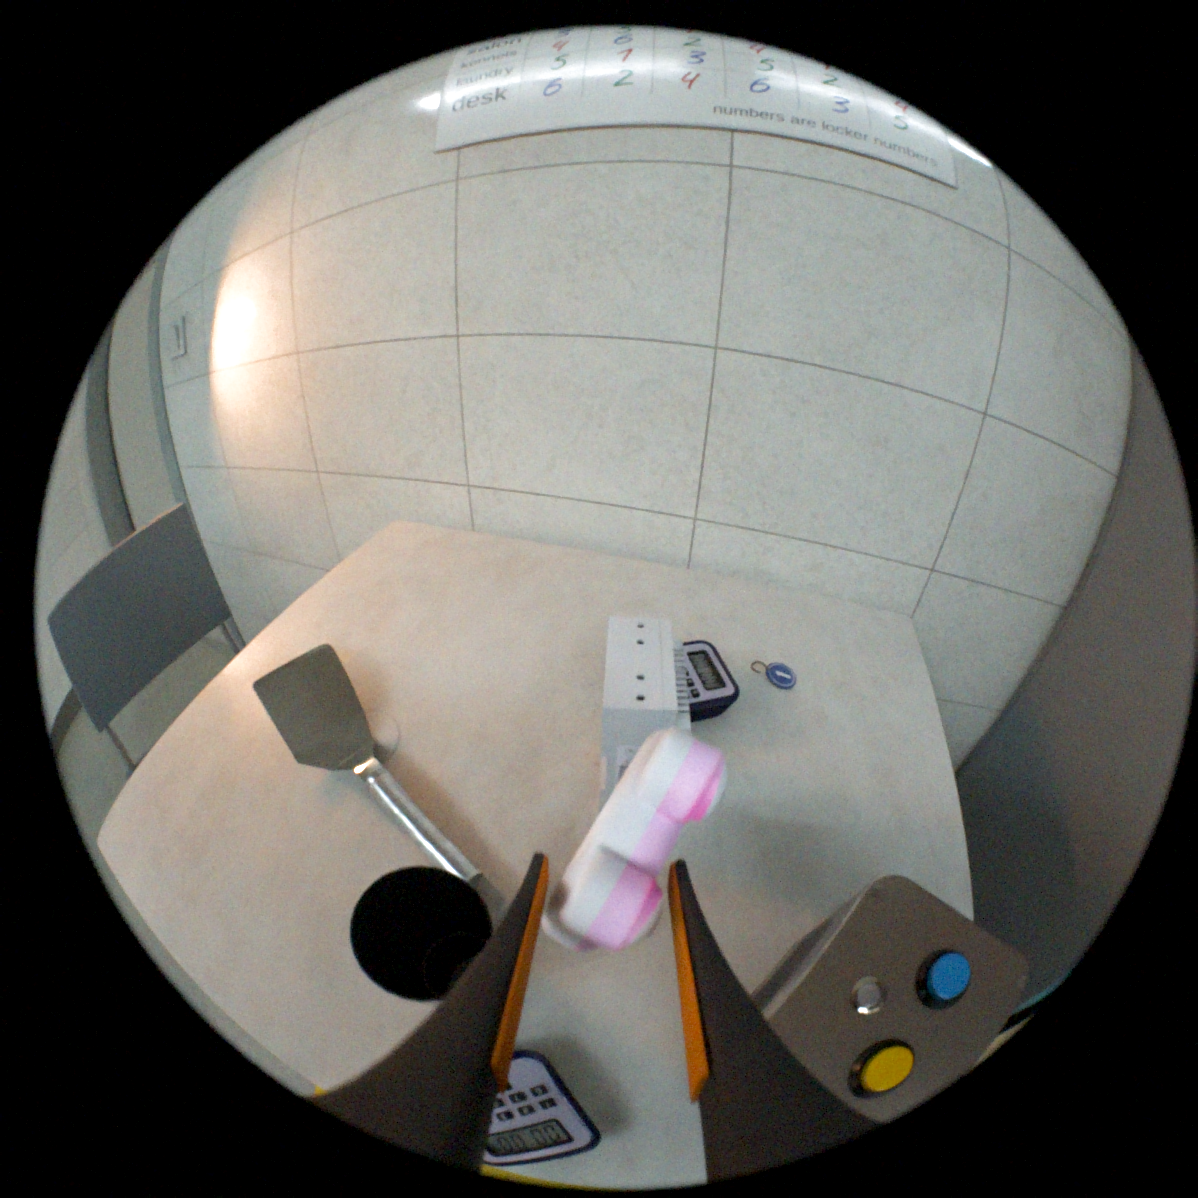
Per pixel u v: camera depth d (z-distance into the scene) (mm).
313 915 235
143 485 1255
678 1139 141
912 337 374
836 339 403
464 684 419
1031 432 376
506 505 623
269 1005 170
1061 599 462
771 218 349
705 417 491
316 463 667
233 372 600
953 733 636
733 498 536
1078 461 365
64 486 805
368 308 498
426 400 560
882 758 366
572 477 576
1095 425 330
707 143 313
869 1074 100
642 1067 185
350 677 414
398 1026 189
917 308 355
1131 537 317
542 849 301
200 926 196
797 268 372
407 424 588
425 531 640
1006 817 485
